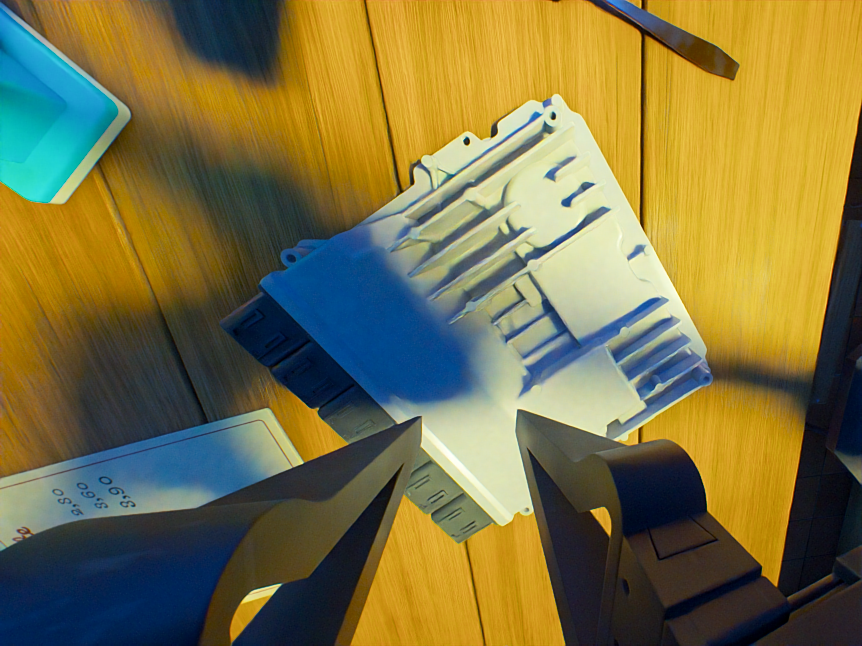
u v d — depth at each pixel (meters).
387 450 0.072
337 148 0.162
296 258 0.141
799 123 0.186
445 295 0.161
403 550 0.234
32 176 0.143
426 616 0.254
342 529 0.053
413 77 0.158
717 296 0.210
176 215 0.161
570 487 0.067
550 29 0.159
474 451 0.174
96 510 0.196
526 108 0.161
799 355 0.230
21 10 0.135
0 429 0.178
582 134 0.167
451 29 0.155
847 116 0.189
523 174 0.151
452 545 0.238
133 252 0.165
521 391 0.179
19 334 0.167
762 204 0.197
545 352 0.191
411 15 0.151
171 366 0.180
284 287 0.139
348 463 0.062
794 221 0.202
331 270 0.140
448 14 0.153
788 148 0.190
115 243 0.161
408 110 0.161
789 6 0.170
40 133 0.139
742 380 0.230
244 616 0.233
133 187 0.156
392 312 0.148
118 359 0.176
